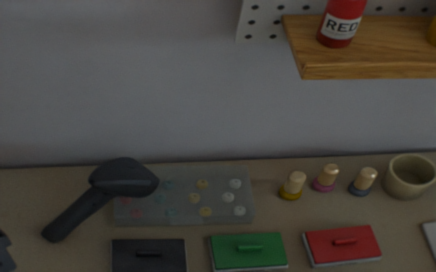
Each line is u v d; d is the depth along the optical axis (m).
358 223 0.948
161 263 0.857
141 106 0.891
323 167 0.942
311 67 0.646
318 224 0.941
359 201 0.974
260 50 0.817
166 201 0.946
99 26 0.750
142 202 0.942
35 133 0.918
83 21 0.740
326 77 0.663
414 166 0.998
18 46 0.763
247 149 1.012
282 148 1.021
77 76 0.823
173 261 0.861
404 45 0.697
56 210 0.920
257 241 0.892
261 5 0.700
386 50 0.689
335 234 0.909
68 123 0.906
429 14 0.736
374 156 1.034
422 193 0.971
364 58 0.677
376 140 1.030
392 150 1.063
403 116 0.979
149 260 0.859
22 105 0.860
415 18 0.732
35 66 0.797
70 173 0.964
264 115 0.939
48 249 0.877
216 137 0.975
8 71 0.799
